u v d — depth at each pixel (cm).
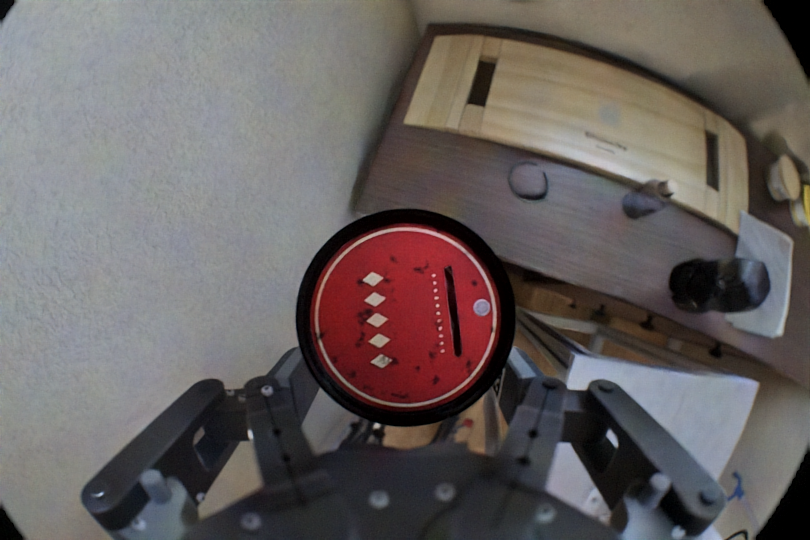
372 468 5.1
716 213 24.2
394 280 11.0
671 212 28.3
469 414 110.0
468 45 37.2
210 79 17.8
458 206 38.4
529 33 36.1
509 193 36.2
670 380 24.6
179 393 24.6
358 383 10.4
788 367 15.6
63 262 11.7
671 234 28.3
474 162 37.9
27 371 8.9
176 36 13.3
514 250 35.7
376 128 46.3
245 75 20.6
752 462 20.6
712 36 14.5
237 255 28.4
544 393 7.1
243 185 25.9
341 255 11.3
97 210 13.4
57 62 6.6
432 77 39.7
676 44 20.8
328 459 5.3
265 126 25.5
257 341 36.1
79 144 10.6
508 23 35.9
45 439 9.5
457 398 10.1
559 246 33.8
